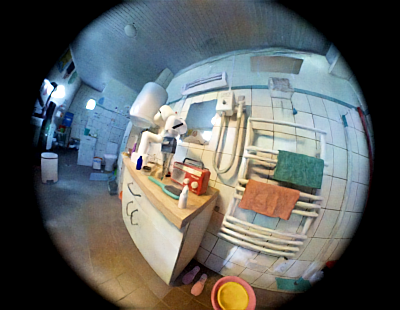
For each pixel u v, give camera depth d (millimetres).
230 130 537
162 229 233
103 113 1318
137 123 787
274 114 396
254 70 476
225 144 538
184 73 1130
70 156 776
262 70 438
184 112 822
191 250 308
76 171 647
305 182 200
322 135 176
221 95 528
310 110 251
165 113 402
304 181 203
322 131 168
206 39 550
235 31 354
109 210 580
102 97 1135
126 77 1258
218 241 410
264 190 297
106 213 515
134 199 388
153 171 498
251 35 336
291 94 295
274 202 255
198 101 753
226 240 389
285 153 274
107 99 1279
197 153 636
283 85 303
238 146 492
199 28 391
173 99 1027
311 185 178
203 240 460
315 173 176
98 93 1538
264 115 431
